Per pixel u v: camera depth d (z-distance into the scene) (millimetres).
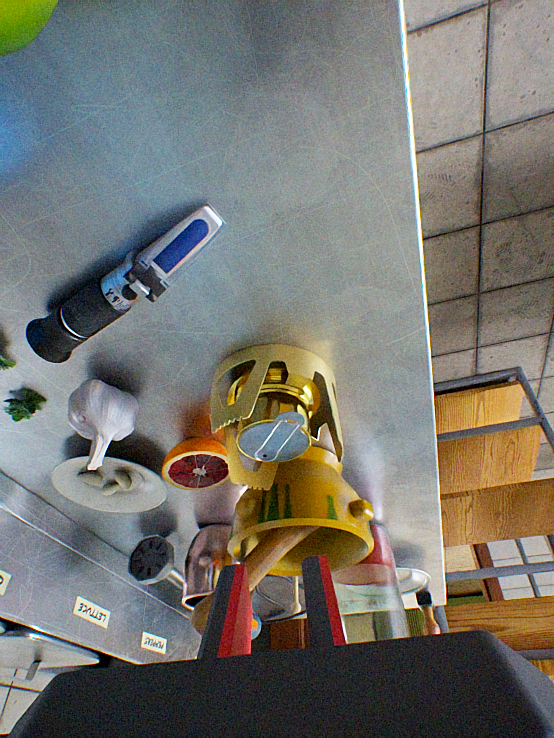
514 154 1104
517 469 1755
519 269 1358
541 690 84
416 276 308
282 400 350
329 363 373
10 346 355
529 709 74
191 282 311
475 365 1676
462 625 1227
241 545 446
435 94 1005
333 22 203
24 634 518
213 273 306
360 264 301
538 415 1532
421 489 536
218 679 87
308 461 449
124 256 295
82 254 293
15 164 249
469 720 73
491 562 2362
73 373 379
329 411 403
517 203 1200
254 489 424
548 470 2261
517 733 71
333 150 246
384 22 203
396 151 246
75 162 249
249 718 78
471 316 1497
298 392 361
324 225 280
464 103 1019
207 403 411
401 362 372
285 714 78
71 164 250
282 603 883
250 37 207
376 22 203
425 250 1308
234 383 370
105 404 361
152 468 495
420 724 74
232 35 207
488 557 2382
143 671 91
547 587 2225
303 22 203
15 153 245
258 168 253
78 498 514
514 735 71
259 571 427
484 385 1762
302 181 259
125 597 665
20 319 334
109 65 215
